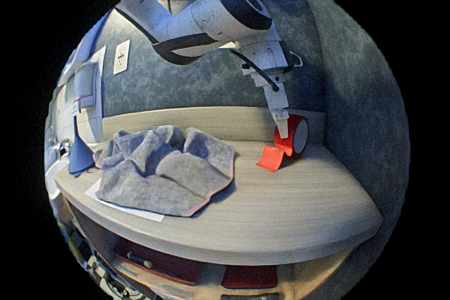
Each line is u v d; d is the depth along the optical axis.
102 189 0.173
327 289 0.171
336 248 0.119
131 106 0.429
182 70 0.379
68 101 0.446
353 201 0.164
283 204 0.184
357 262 0.127
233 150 0.314
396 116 0.091
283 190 0.211
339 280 0.150
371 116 0.167
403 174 0.073
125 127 0.439
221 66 0.367
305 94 0.363
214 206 0.187
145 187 0.188
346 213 0.147
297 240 0.130
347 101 0.245
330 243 0.116
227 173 0.254
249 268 0.431
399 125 0.085
